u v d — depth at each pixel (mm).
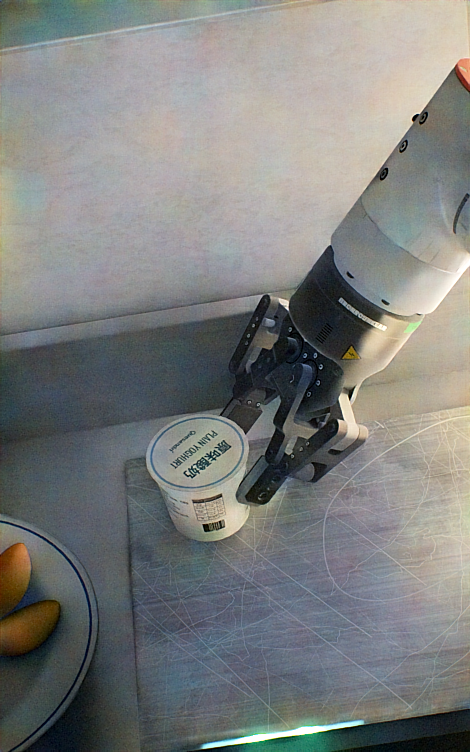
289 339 1181
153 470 1197
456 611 1163
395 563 1196
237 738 1124
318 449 1144
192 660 1165
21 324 1395
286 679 1145
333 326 1132
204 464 1195
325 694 1133
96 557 1363
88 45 1222
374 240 1107
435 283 1115
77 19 873
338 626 1167
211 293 1390
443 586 1178
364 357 1141
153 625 1188
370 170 1319
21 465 1438
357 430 1142
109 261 1358
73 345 1388
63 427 1450
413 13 1227
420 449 1261
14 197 1308
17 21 871
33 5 866
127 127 1273
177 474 1192
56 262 1354
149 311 1397
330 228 1354
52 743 1255
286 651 1160
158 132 1278
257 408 1234
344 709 1124
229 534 1227
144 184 1310
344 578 1193
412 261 1102
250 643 1168
